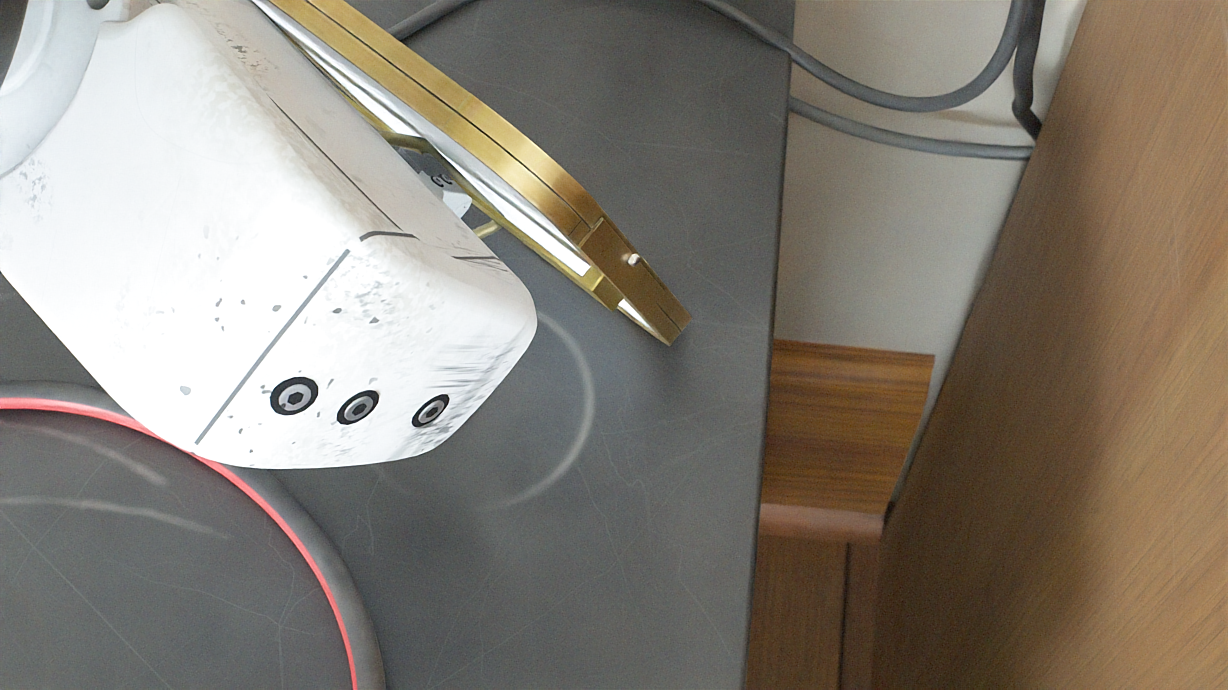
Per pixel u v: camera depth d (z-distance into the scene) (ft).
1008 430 1.970
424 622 1.291
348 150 0.962
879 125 2.131
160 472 1.352
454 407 0.967
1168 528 1.257
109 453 1.360
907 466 3.041
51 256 0.854
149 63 0.826
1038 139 1.940
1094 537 1.492
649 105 1.533
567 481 1.350
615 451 1.363
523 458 1.360
